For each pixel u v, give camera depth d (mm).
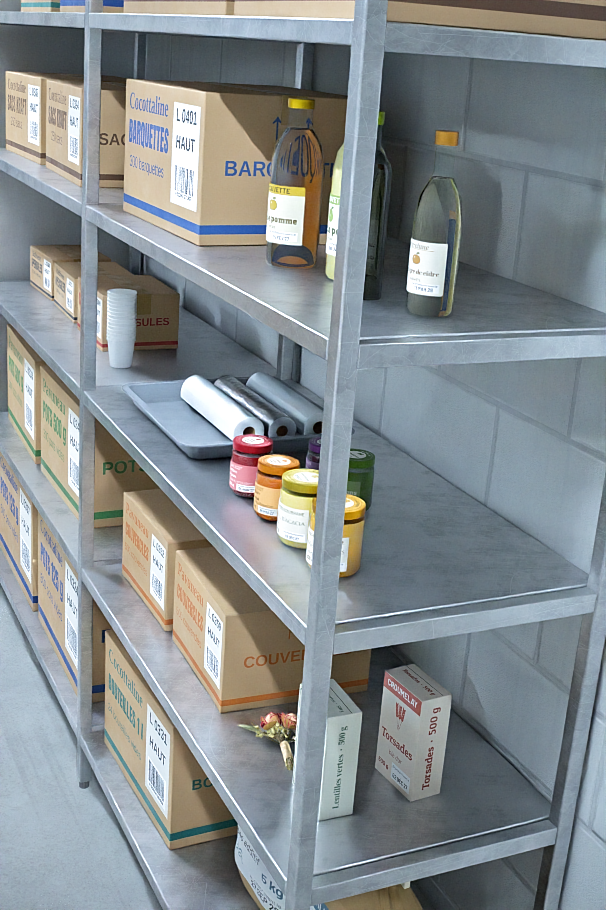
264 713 2218
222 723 2176
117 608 2580
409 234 2314
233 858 2501
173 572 2456
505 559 1903
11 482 3647
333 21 1431
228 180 2084
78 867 2681
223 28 1745
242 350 3054
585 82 1805
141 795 2647
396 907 1968
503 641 2126
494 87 2020
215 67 3154
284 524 1880
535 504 2008
